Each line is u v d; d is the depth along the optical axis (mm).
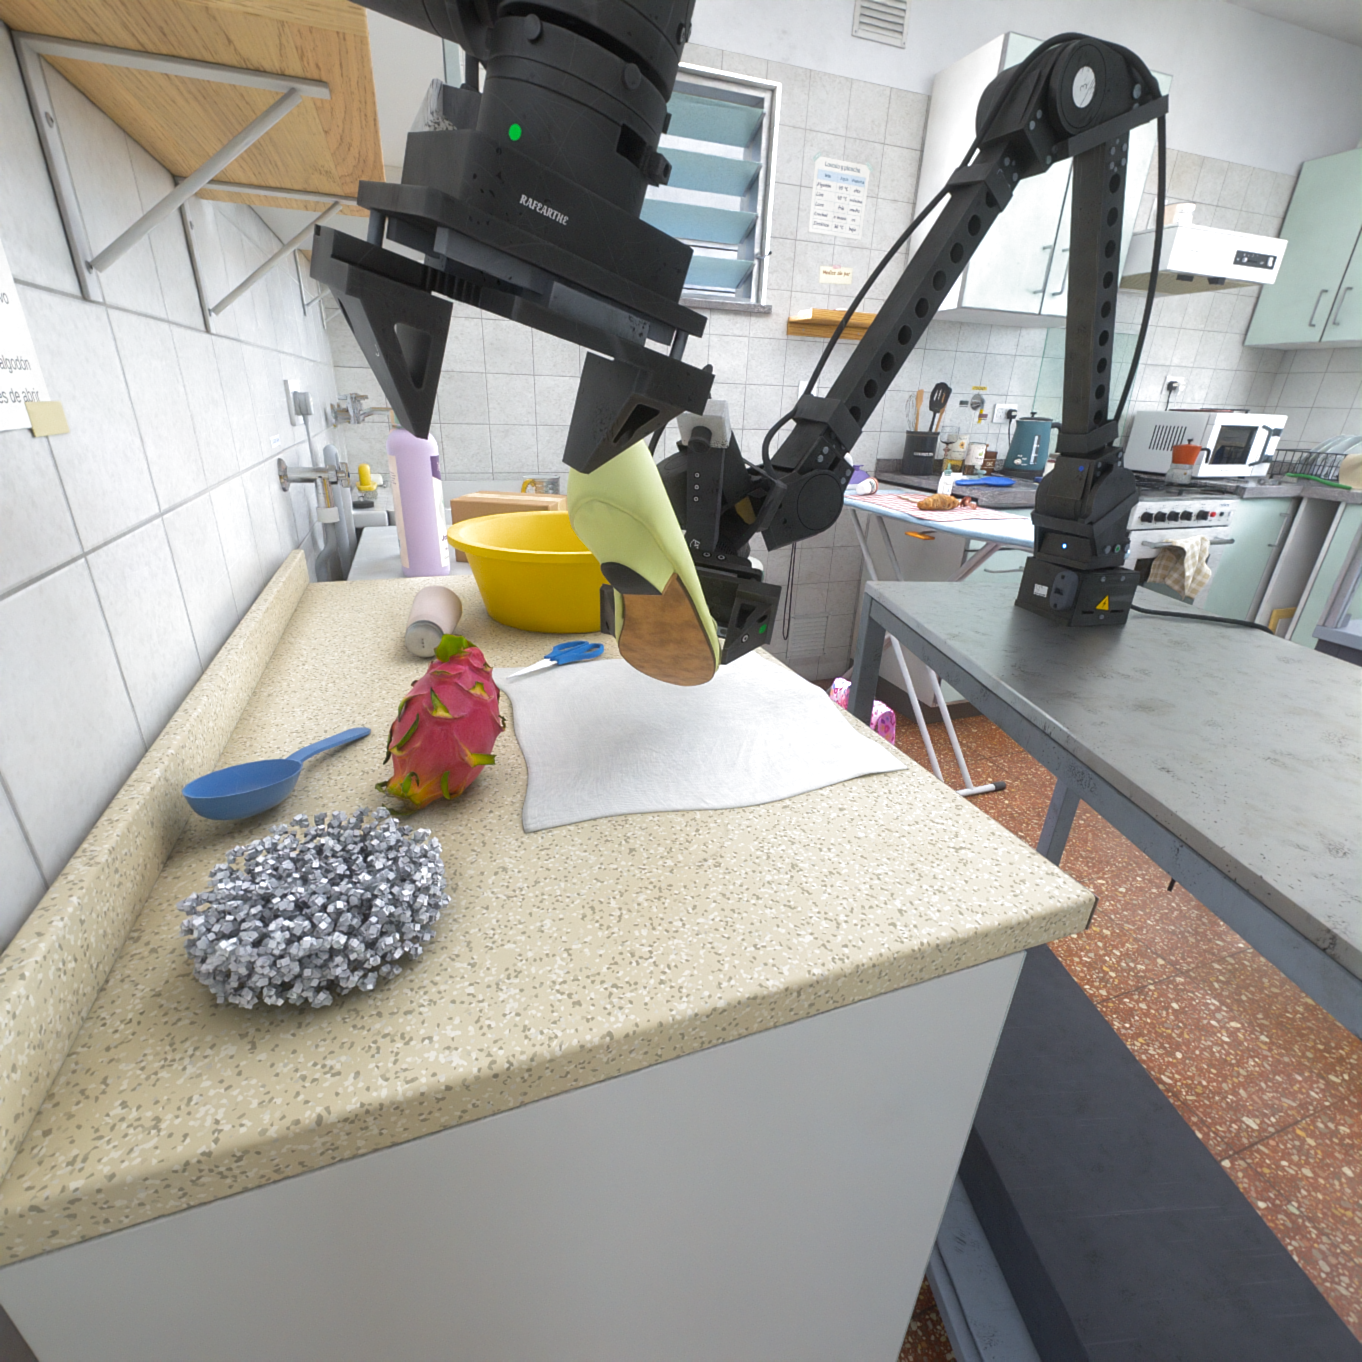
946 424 2724
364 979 322
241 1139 261
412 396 225
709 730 592
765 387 2408
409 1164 295
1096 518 765
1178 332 2949
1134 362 704
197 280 707
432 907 364
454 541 789
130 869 362
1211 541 2546
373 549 1340
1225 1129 1172
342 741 531
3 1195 240
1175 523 2537
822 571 2790
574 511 361
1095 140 569
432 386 227
